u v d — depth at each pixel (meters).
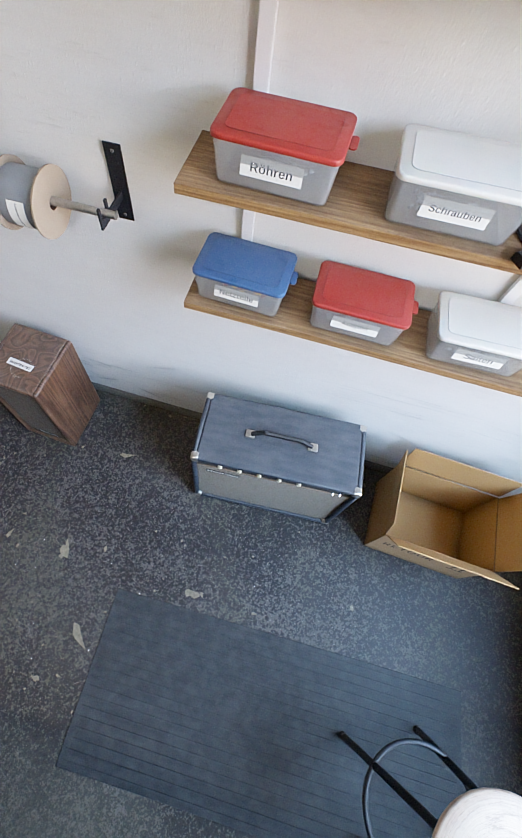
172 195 0.904
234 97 0.644
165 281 1.156
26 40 0.719
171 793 1.320
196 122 0.753
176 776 1.338
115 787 1.325
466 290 0.895
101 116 0.795
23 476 1.754
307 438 1.378
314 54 0.617
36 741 1.369
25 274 1.318
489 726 1.428
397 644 1.526
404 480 1.675
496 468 1.514
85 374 1.687
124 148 0.839
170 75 0.698
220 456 1.341
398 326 0.828
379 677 1.475
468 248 0.635
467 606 1.590
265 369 1.395
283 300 0.951
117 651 1.482
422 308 0.973
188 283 1.136
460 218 0.610
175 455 1.818
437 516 1.734
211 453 1.344
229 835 1.286
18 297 1.450
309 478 1.319
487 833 0.835
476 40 0.556
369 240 0.859
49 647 1.485
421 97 0.625
